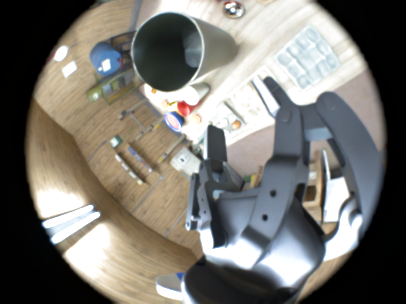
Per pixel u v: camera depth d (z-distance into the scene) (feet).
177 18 0.393
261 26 0.553
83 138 4.987
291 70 0.745
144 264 1.989
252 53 0.884
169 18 0.369
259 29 0.597
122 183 6.010
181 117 2.566
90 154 5.151
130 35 3.292
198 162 6.973
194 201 0.291
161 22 0.406
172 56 0.954
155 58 0.837
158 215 6.487
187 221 0.283
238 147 6.396
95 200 3.140
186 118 2.581
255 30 0.631
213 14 0.638
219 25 0.756
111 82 4.425
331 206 1.312
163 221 6.479
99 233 1.698
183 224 7.038
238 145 6.274
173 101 2.239
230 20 0.646
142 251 2.781
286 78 0.864
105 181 5.356
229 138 2.221
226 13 0.546
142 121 7.998
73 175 2.460
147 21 0.316
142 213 6.001
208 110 1.998
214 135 0.342
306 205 2.272
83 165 4.118
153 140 8.046
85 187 2.997
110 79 3.839
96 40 1.582
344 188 1.166
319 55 0.368
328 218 1.598
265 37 0.643
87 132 5.286
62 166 1.799
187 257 4.699
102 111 6.327
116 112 7.011
